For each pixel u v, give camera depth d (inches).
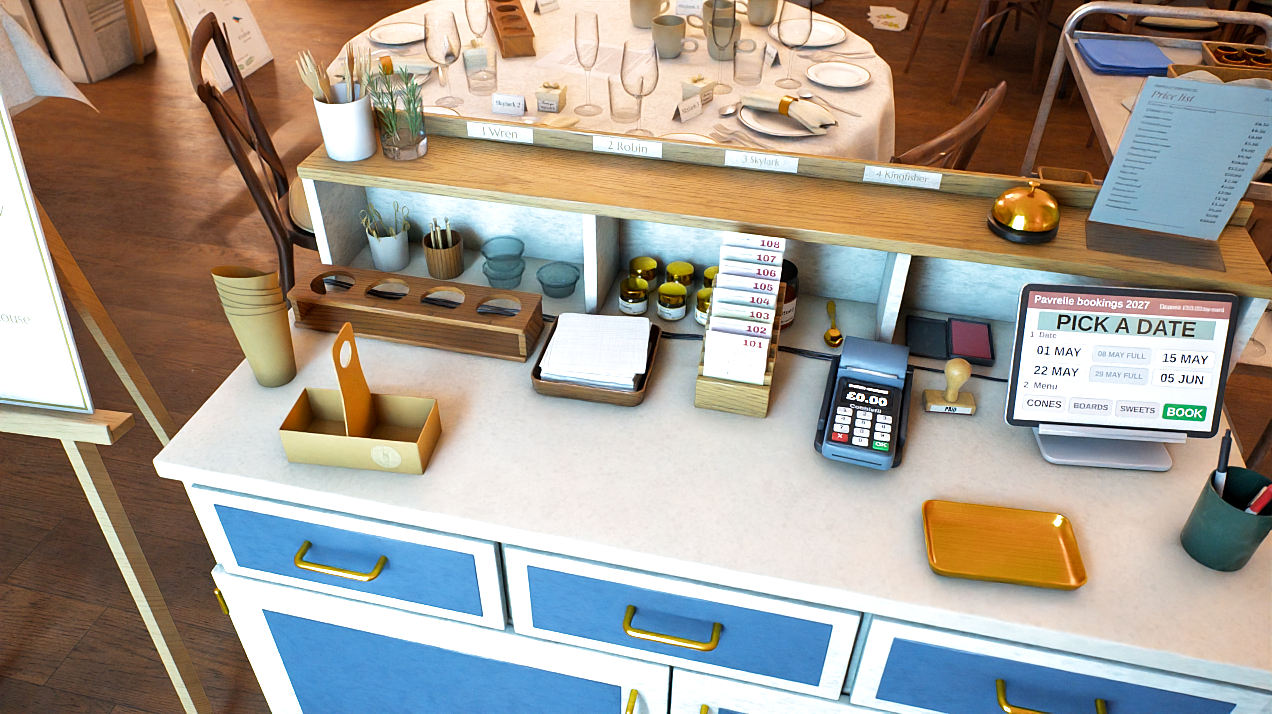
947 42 182.08
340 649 49.52
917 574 38.16
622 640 43.03
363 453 41.93
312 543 44.02
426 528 41.76
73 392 51.58
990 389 47.54
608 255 52.57
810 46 95.34
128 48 168.16
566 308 52.87
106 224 124.05
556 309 52.78
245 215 126.27
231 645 73.06
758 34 98.00
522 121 79.71
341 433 44.45
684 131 78.87
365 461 42.25
